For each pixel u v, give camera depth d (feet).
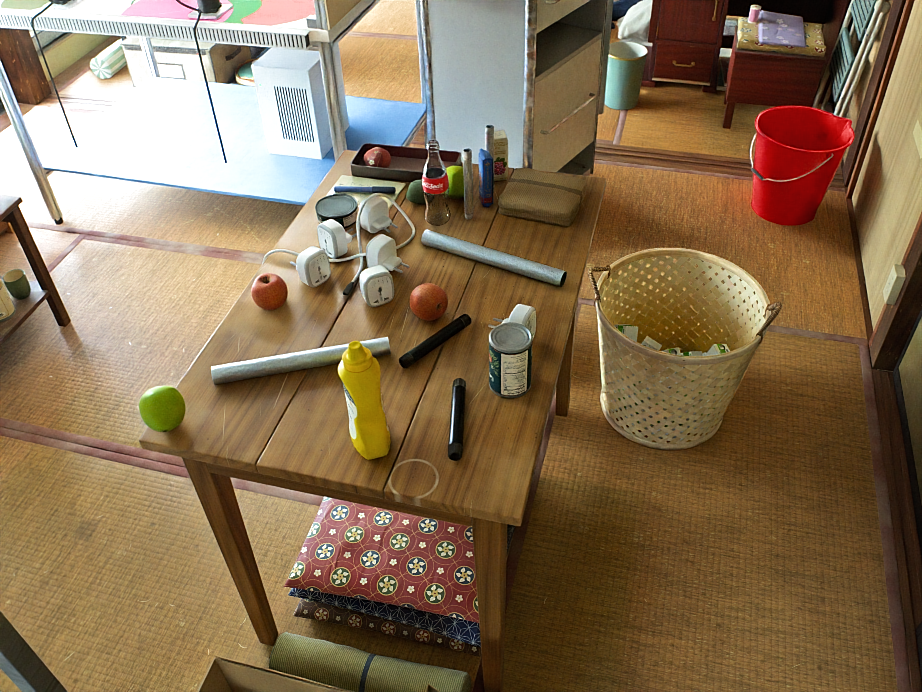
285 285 4.771
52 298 8.045
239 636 5.771
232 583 6.089
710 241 9.013
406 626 5.633
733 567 6.039
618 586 5.962
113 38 13.939
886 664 5.431
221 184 8.815
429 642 5.592
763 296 6.453
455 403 4.117
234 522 4.741
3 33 11.410
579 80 8.412
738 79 10.335
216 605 5.957
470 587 5.384
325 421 4.151
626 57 11.275
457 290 4.882
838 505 6.407
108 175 9.058
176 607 5.952
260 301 4.708
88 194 10.194
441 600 5.338
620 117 11.150
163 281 8.815
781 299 8.260
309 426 4.130
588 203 5.514
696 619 5.744
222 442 4.069
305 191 8.645
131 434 7.208
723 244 8.966
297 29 7.002
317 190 5.748
